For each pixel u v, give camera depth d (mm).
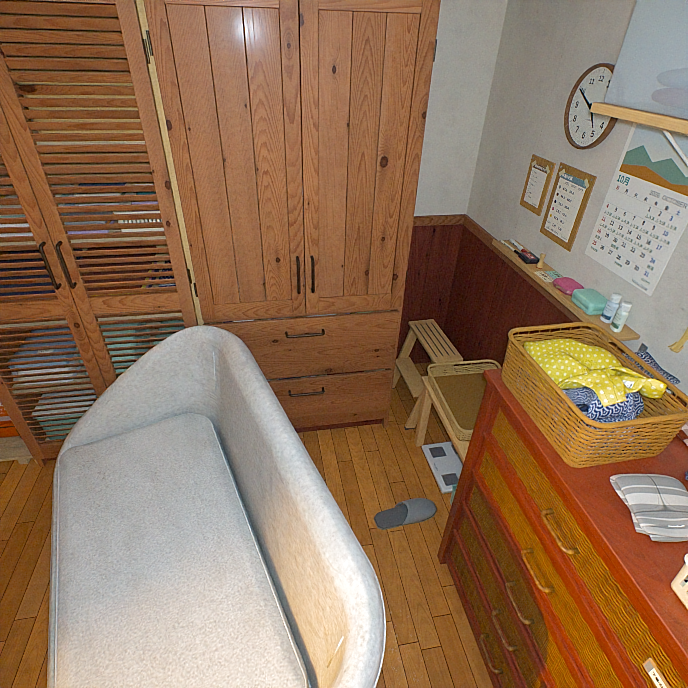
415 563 1779
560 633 1040
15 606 1609
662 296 1214
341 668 813
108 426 1708
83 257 1926
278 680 1057
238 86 1348
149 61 1275
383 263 1788
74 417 1955
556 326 1173
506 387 1188
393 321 1959
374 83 1408
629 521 864
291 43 1303
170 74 1295
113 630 1132
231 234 1610
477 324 2287
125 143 1425
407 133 1514
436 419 2454
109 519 1387
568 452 961
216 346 1649
